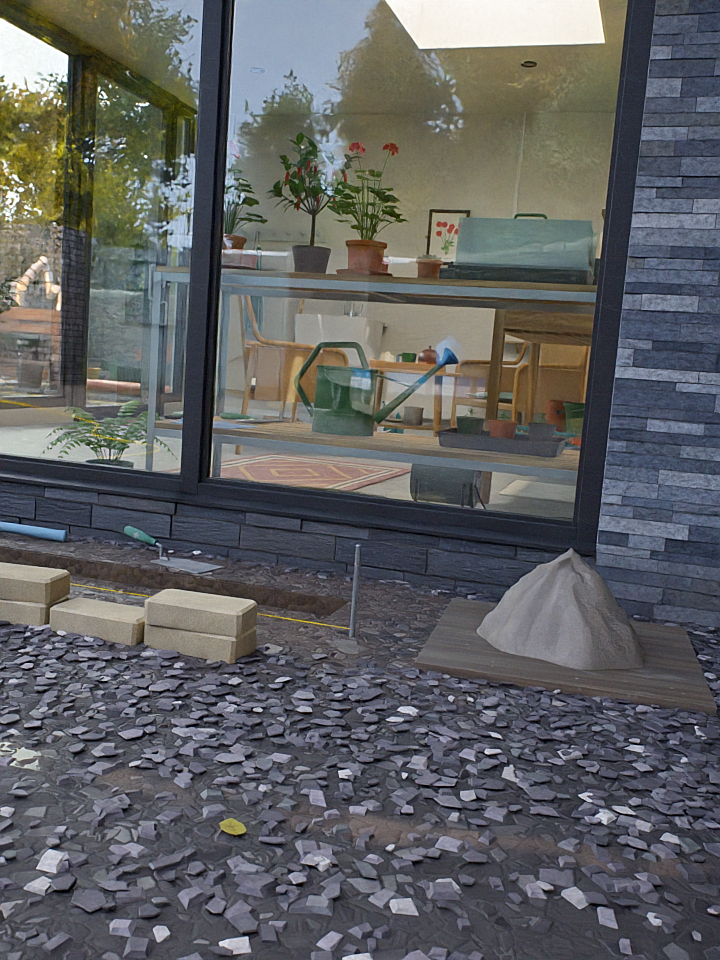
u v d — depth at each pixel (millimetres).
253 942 950
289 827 1185
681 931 1025
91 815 1179
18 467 2967
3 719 1439
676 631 2187
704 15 2206
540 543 2441
